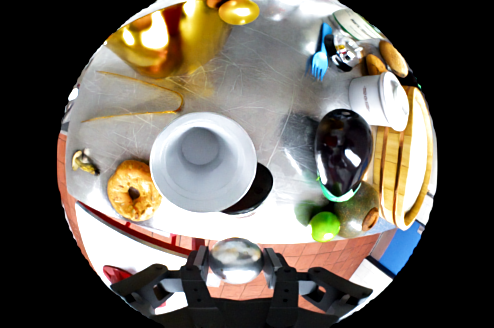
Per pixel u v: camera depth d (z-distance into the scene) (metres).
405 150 0.234
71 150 0.176
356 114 0.195
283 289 0.070
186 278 0.081
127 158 0.215
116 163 0.211
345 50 0.214
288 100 0.254
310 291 0.087
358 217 0.264
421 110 0.316
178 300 0.323
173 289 0.082
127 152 0.213
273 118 0.254
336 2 0.207
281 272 0.096
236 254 0.115
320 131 0.215
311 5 0.222
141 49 0.098
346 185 0.223
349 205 0.278
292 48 0.238
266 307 0.061
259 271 0.117
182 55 0.143
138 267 0.281
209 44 0.148
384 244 1.753
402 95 0.195
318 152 0.224
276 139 0.262
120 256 0.266
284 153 0.269
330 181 0.232
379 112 0.224
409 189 0.327
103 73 0.166
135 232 0.298
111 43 0.064
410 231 1.315
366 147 0.185
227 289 1.382
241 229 0.278
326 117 0.210
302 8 0.222
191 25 0.089
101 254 0.250
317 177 0.293
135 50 0.096
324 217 0.269
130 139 0.211
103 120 0.192
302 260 1.508
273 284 0.101
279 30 0.227
